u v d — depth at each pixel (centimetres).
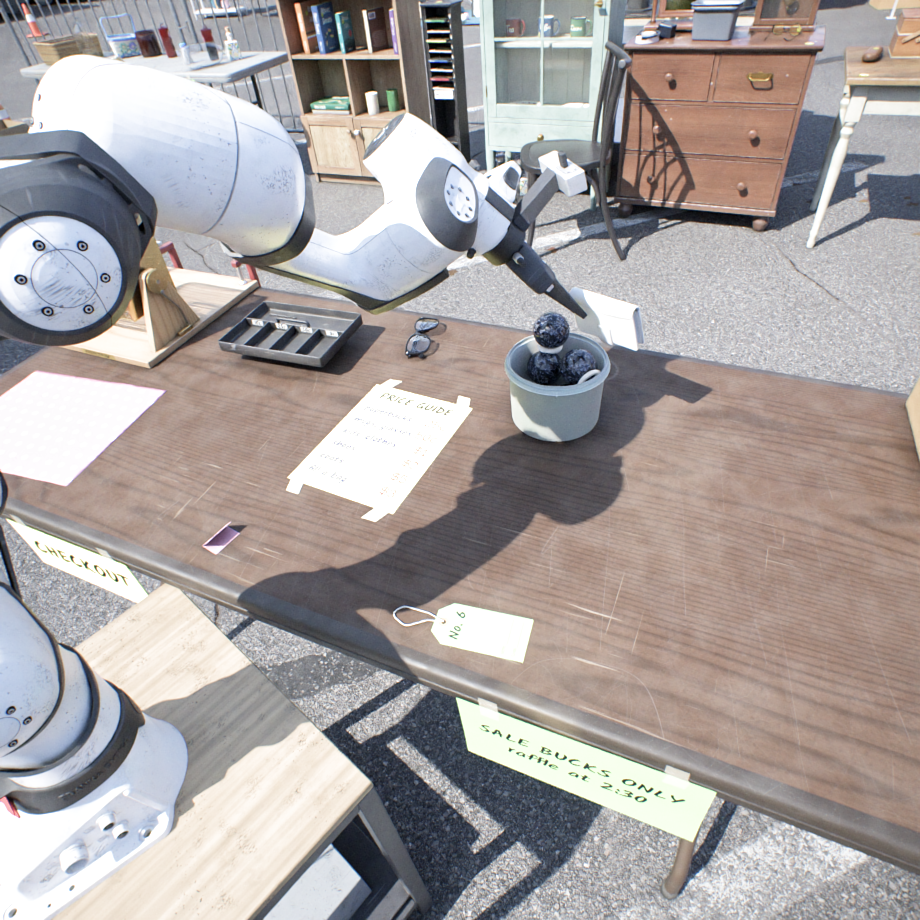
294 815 67.8
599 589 80.0
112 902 62.9
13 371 129.9
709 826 122.7
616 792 74.3
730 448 97.4
